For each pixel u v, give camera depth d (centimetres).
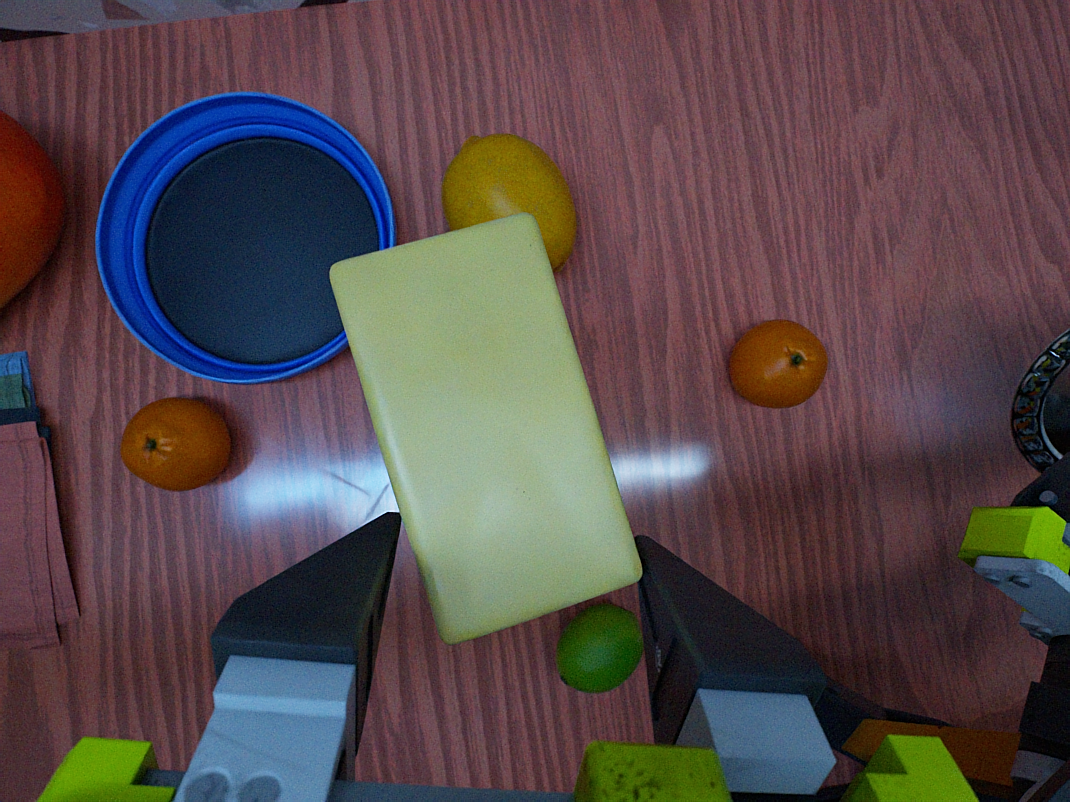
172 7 40.8
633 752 10.4
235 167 41.6
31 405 39.9
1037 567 22.1
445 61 43.0
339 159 41.4
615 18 43.8
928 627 43.3
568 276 42.9
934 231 44.5
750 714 12.0
